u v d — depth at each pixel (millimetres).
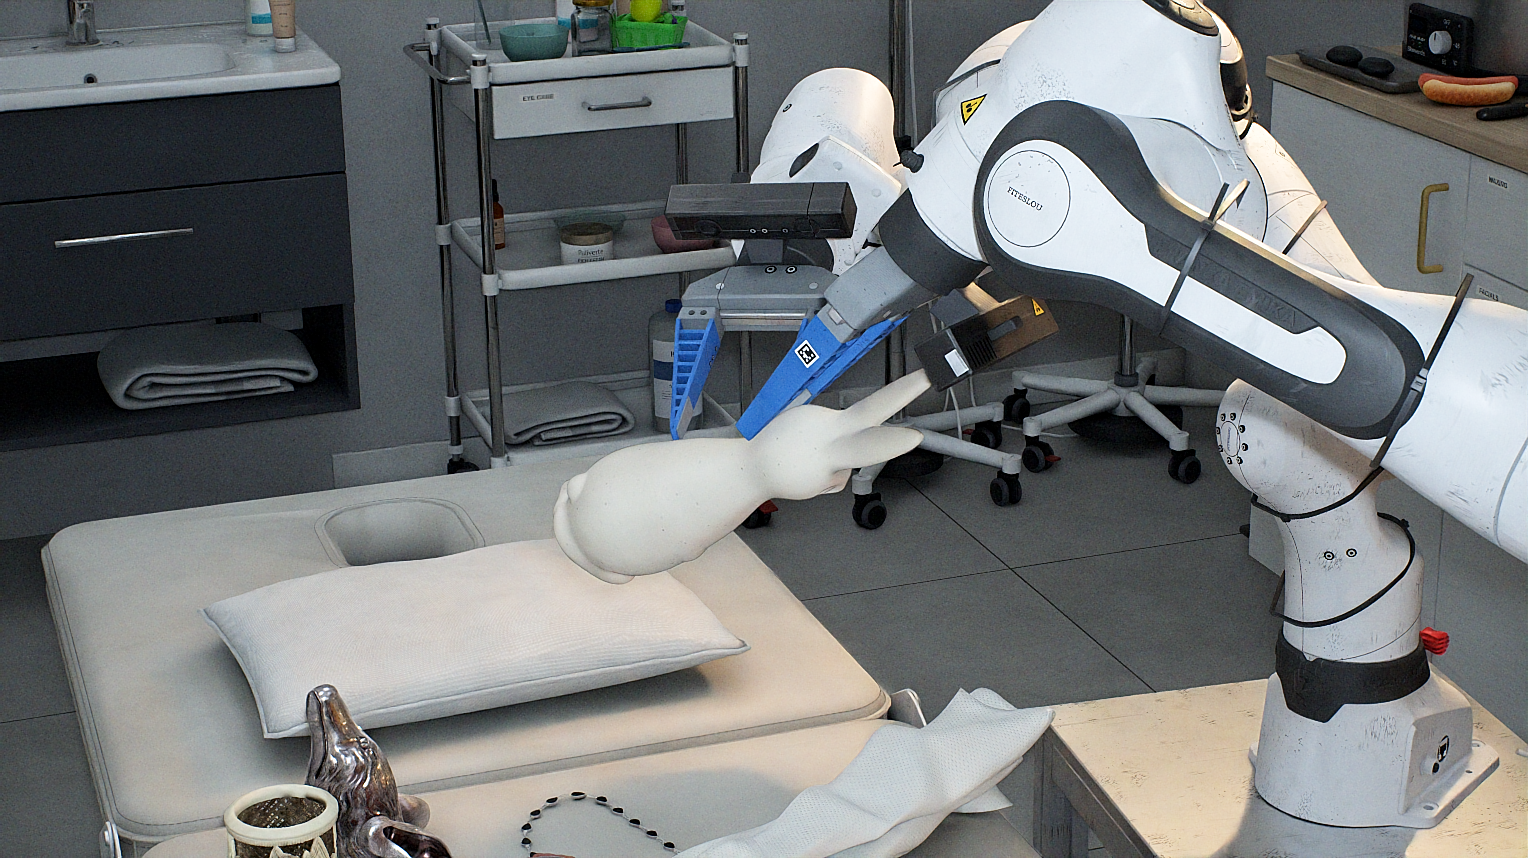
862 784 2014
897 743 2029
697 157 4641
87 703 2393
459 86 4286
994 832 2107
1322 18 4497
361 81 4393
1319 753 2140
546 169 4553
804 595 4159
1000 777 2125
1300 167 3733
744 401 4378
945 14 4718
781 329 1755
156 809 2172
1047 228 1296
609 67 4109
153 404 4078
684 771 2207
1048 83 1394
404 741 2270
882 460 1504
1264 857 2095
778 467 1549
